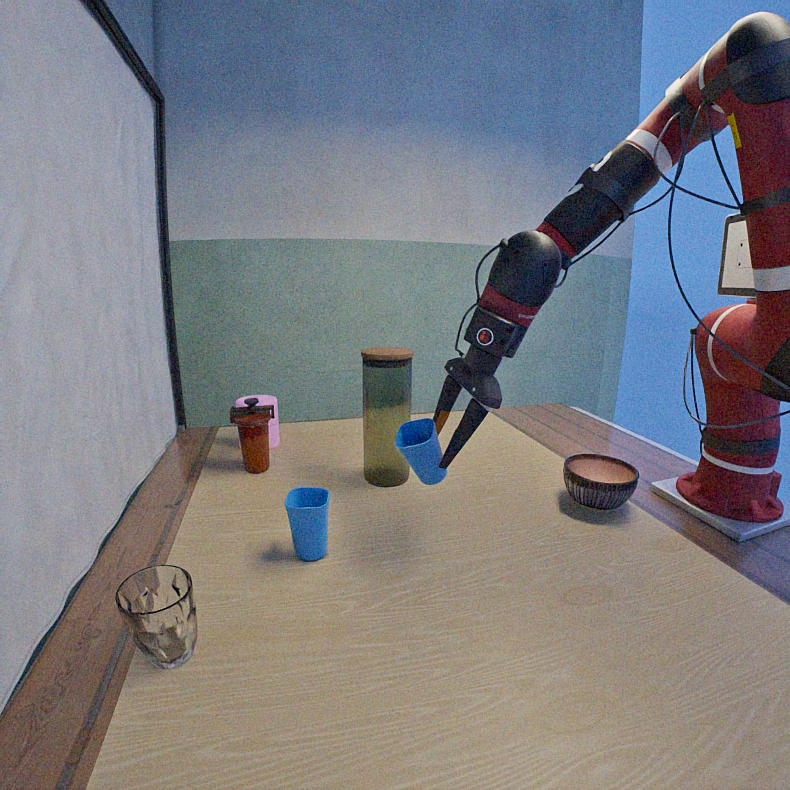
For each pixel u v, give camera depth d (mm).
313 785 306
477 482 887
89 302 651
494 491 846
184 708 370
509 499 812
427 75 1656
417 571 604
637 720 350
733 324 579
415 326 1945
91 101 621
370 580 584
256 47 1457
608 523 712
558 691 393
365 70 1588
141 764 310
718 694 365
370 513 766
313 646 463
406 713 378
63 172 542
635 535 670
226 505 782
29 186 460
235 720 363
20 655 389
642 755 317
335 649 460
